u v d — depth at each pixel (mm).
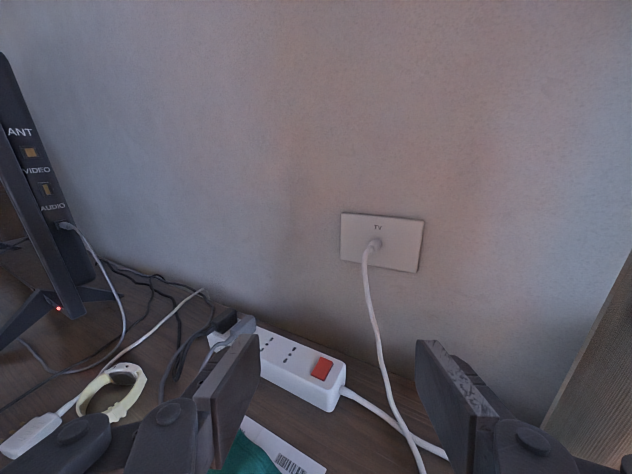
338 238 392
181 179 543
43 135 841
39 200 374
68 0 527
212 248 573
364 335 434
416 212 320
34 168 364
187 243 620
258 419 297
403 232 328
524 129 243
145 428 54
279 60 342
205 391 66
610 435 187
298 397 321
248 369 88
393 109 293
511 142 251
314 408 307
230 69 386
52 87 694
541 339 298
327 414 299
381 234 345
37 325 478
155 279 636
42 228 350
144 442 50
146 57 469
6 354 409
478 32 236
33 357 401
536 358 308
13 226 370
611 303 191
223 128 434
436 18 247
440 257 324
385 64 282
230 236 525
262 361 335
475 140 264
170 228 636
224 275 586
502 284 299
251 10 337
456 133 271
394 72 280
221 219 521
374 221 343
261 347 356
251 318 377
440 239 316
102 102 594
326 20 296
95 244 949
